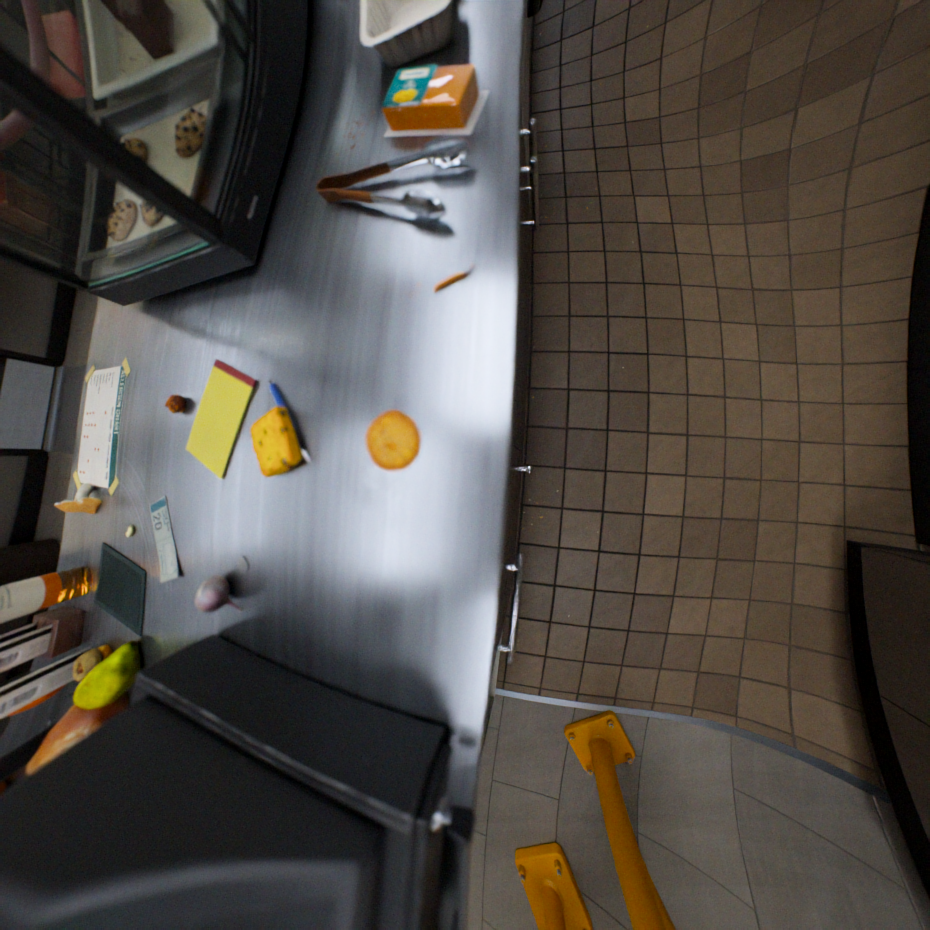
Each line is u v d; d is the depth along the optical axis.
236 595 0.402
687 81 1.101
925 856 0.788
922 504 0.808
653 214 1.113
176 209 0.300
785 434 0.932
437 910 0.272
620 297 1.138
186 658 0.345
